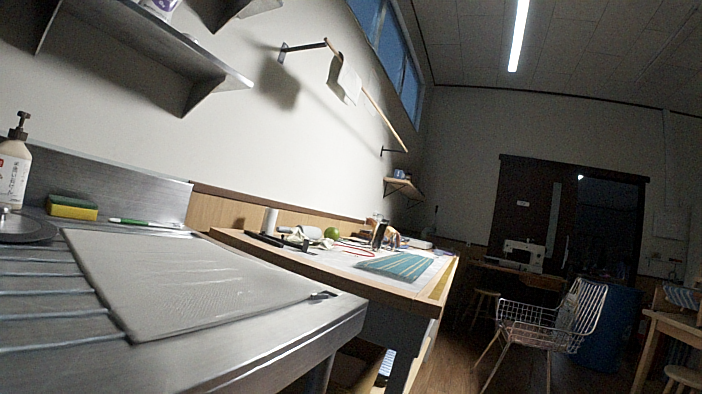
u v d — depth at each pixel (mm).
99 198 480
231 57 769
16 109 320
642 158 2321
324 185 1410
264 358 203
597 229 7557
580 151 2703
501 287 2823
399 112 2363
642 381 923
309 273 608
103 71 460
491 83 3251
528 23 2058
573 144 2754
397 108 2297
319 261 689
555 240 2648
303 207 1259
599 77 2318
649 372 976
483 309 2860
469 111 3420
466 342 2152
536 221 2786
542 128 2958
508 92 3220
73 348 126
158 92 591
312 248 889
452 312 3045
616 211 7323
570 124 2800
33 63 329
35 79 340
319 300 398
